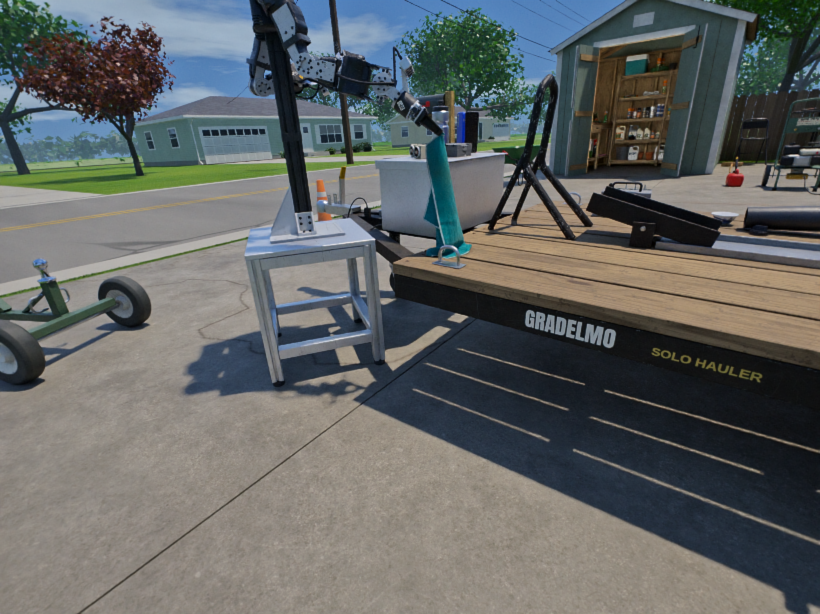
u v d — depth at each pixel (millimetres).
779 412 1129
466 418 1179
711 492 897
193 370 1525
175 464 1069
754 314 779
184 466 1060
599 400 1223
